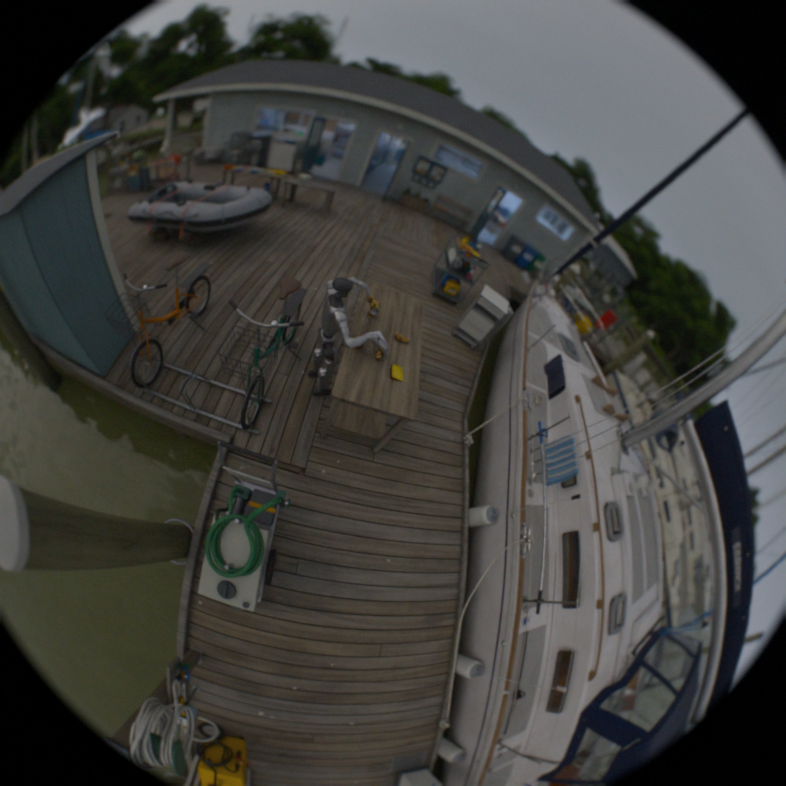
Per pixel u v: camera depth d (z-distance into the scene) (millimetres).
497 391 3627
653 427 2212
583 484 2099
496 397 3553
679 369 34171
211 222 2595
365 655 1392
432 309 4094
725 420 1149
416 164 5877
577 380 3010
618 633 1052
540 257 7282
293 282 1977
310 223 4344
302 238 3951
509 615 1529
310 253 3777
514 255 7489
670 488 3971
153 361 1970
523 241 7261
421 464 2586
